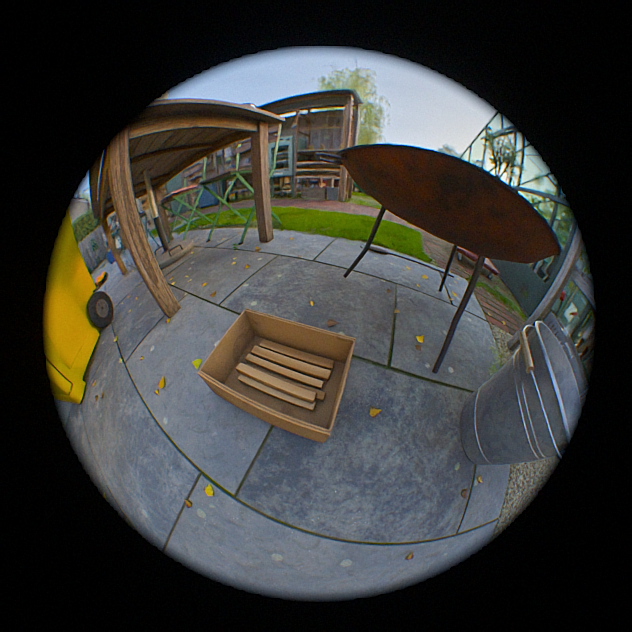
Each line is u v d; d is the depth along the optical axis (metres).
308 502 0.176
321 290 0.557
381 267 0.702
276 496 0.179
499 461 0.107
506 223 0.087
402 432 0.265
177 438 0.214
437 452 0.222
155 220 0.592
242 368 0.314
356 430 0.275
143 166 0.243
